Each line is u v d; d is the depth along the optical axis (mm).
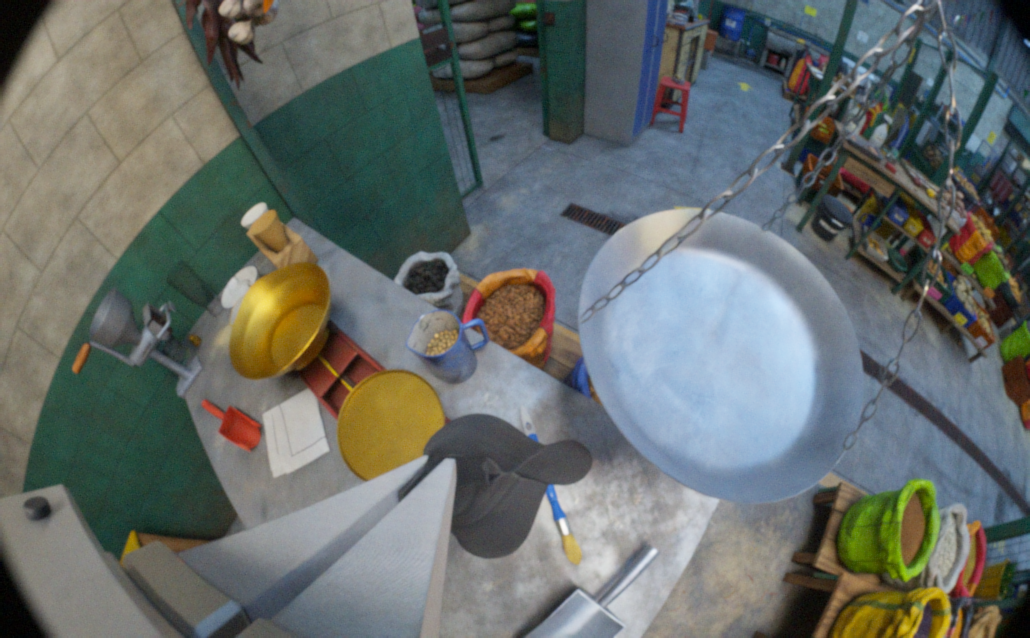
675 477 191
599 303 298
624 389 272
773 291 310
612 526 433
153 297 595
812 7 2853
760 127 2741
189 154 539
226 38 331
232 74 403
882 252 1516
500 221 2033
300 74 704
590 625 347
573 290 1711
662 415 262
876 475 975
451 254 1916
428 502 79
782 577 866
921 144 1387
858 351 216
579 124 2453
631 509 444
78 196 259
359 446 411
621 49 1775
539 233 1949
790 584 837
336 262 771
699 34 2556
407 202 1433
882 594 381
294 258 711
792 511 1014
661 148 2425
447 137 2742
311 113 822
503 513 169
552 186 2190
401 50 945
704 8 3952
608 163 2315
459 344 487
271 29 526
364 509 70
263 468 499
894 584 473
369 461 399
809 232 1855
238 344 446
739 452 234
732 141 2522
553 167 2319
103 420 460
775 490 181
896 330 1367
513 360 593
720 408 265
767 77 4024
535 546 427
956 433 881
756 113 2960
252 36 289
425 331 534
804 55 2884
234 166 690
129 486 555
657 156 2356
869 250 1527
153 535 584
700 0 3476
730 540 1011
